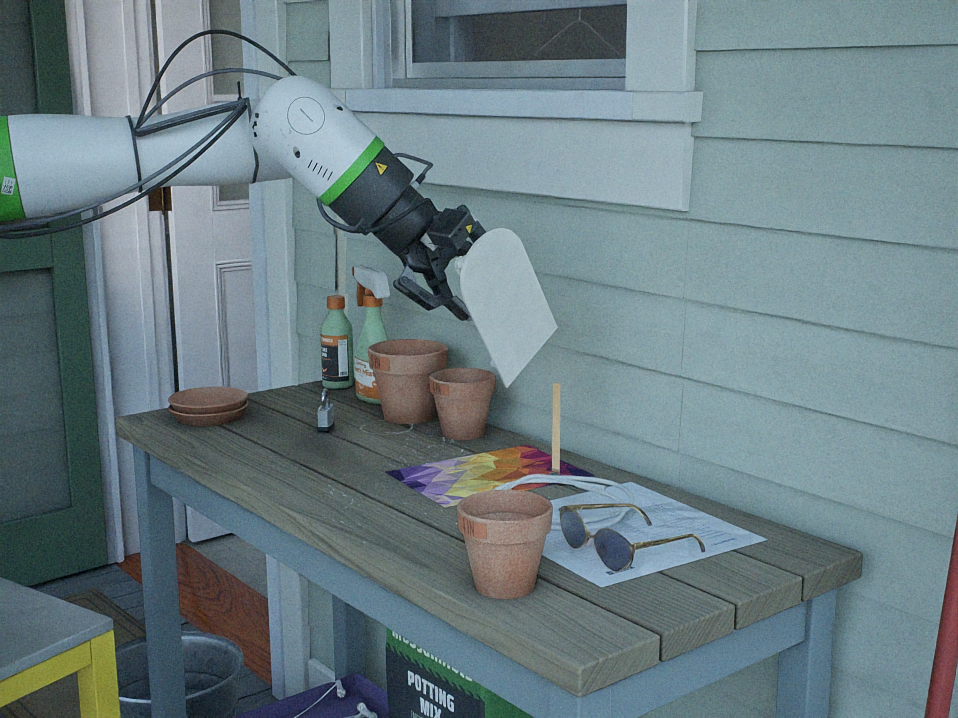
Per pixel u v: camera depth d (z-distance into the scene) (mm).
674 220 1586
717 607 1246
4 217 1450
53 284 3150
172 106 3260
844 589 1456
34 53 3017
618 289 1686
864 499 1409
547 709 1210
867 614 1434
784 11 1401
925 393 1329
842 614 1462
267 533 1645
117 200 3259
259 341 2490
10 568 3189
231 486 1652
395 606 1410
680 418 1630
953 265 1284
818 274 1417
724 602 1258
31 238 3080
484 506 1320
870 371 1381
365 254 2178
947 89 1259
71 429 3236
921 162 1296
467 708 1751
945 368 1308
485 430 1875
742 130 1471
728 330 1538
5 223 2997
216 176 1510
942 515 1332
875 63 1322
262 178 1538
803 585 1328
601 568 1344
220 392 2000
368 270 2003
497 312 1478
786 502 1505
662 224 1603
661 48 1531
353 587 1481
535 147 1751
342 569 1496
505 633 1204
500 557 1247
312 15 2203
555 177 1727
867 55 1328
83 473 3280
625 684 1208
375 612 1448
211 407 1889
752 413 1527
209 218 3384
